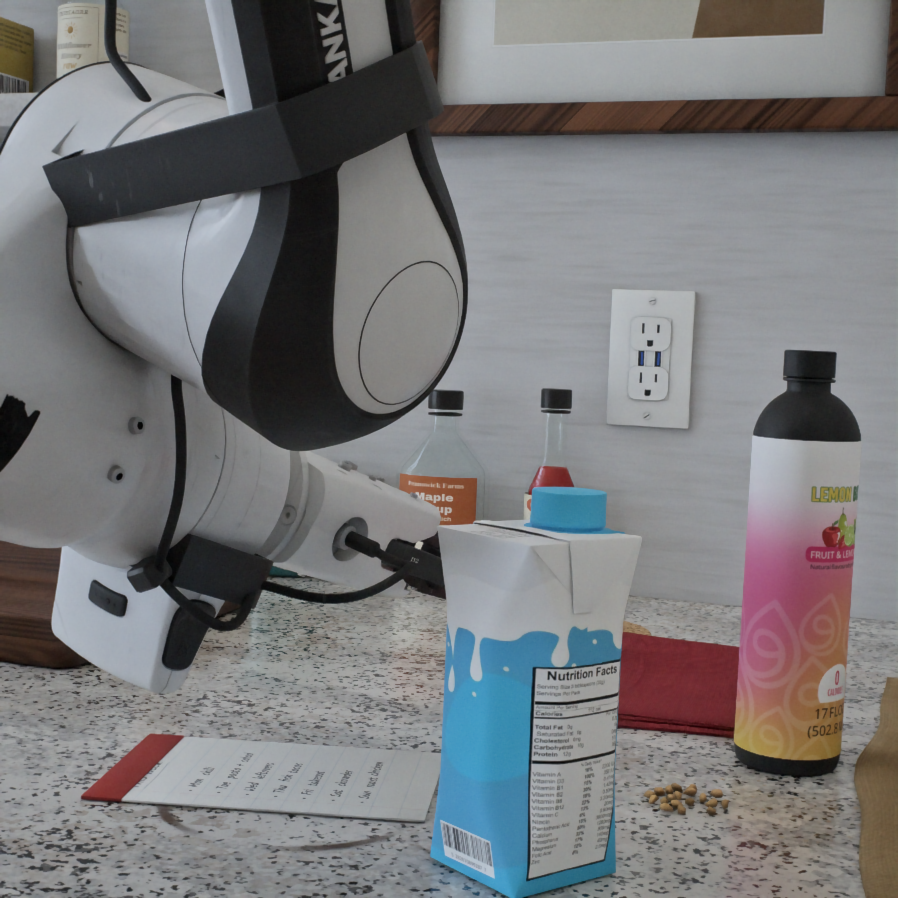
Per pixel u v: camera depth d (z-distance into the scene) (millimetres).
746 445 1175
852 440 699
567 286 1218
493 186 1236
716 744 761
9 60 1340
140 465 509
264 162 413
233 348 441
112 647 583
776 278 1159
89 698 804
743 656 722
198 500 542
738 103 1138
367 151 415
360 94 412
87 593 589
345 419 457
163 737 725
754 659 713
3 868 548
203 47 1323
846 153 1135
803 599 698
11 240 467
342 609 1097
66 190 470
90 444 486
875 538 1144
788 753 705
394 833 604
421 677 886
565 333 1221
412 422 1274
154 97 488
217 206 443
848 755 750
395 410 471
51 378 470
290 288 427
